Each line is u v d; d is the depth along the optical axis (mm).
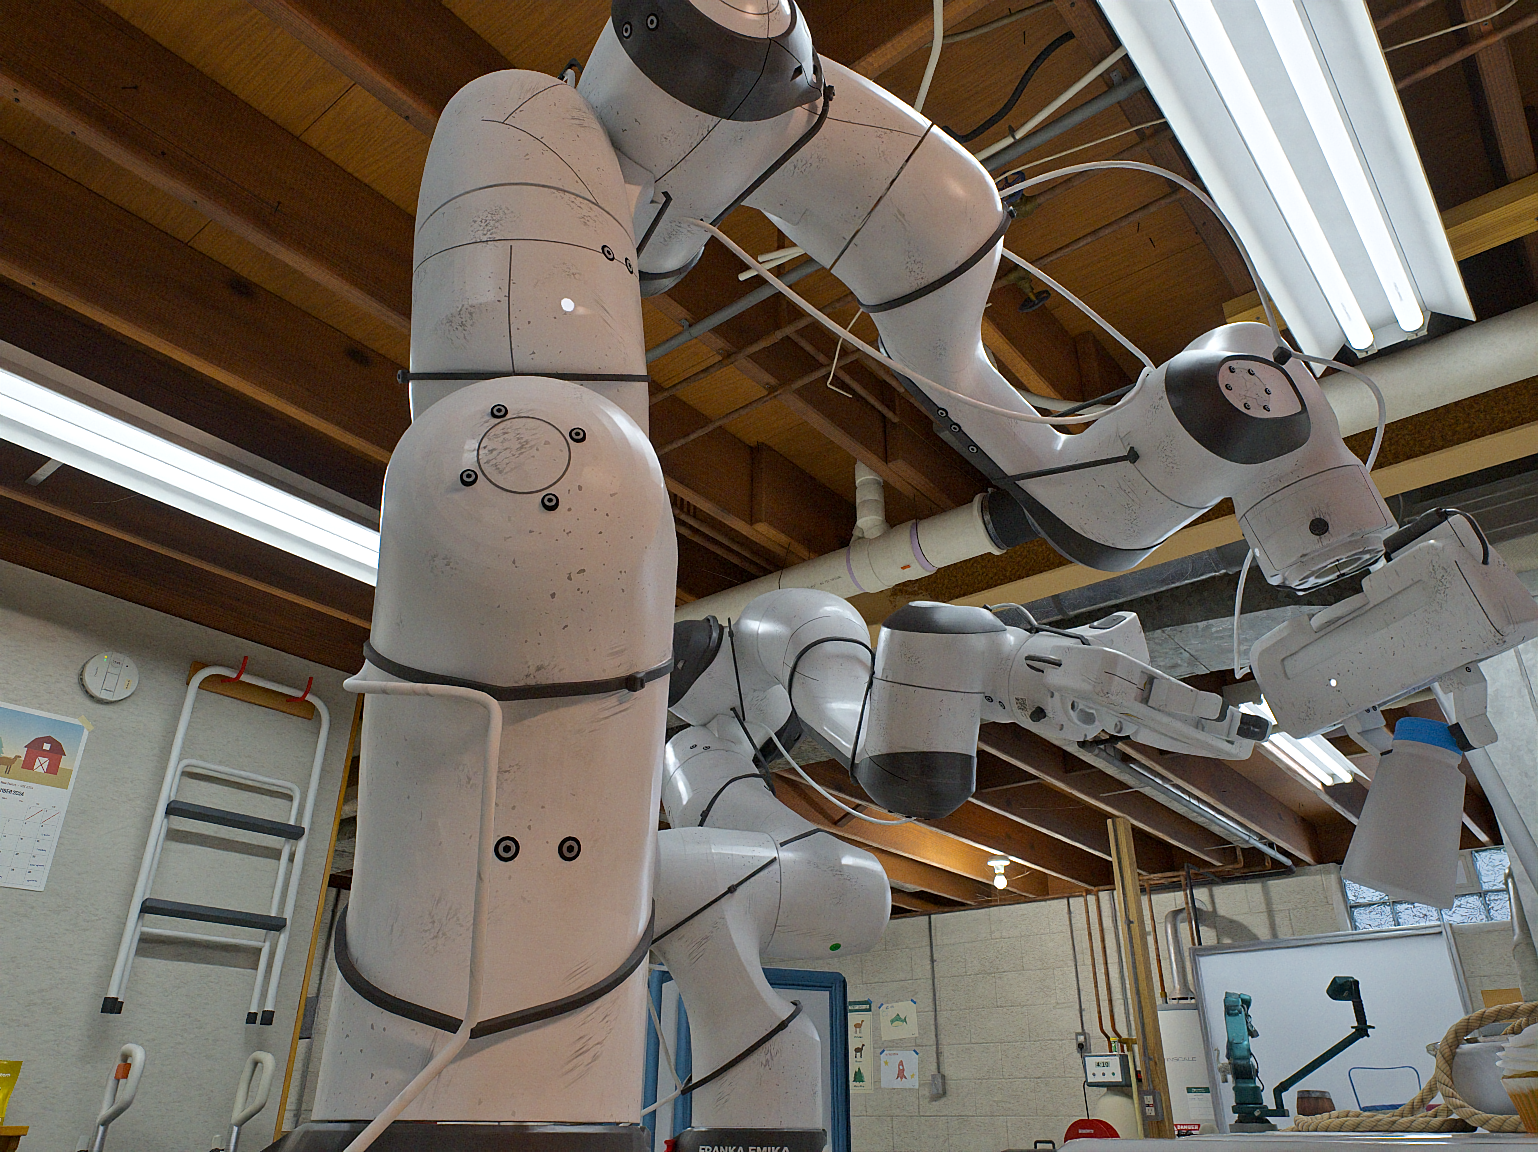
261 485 2277
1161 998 5747
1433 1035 3929
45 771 2723
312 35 1444
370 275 1916
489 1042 339
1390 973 4082
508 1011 344
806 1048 913
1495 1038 683
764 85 560
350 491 2721
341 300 2251
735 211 2025
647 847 400
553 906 361
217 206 1715
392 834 369
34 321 2238
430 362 479
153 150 1653
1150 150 1603
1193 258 2127
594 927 368
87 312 1939
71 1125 2560
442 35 1629
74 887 2703
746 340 2063
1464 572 634
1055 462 777
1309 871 5869
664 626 400
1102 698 790
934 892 6604
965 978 6895
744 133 585
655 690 397
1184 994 5629
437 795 363
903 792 901
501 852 359
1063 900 6674
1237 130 1479
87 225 1961
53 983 2612
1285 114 1453
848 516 2924
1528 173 1636
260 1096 2700
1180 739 887
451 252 489
